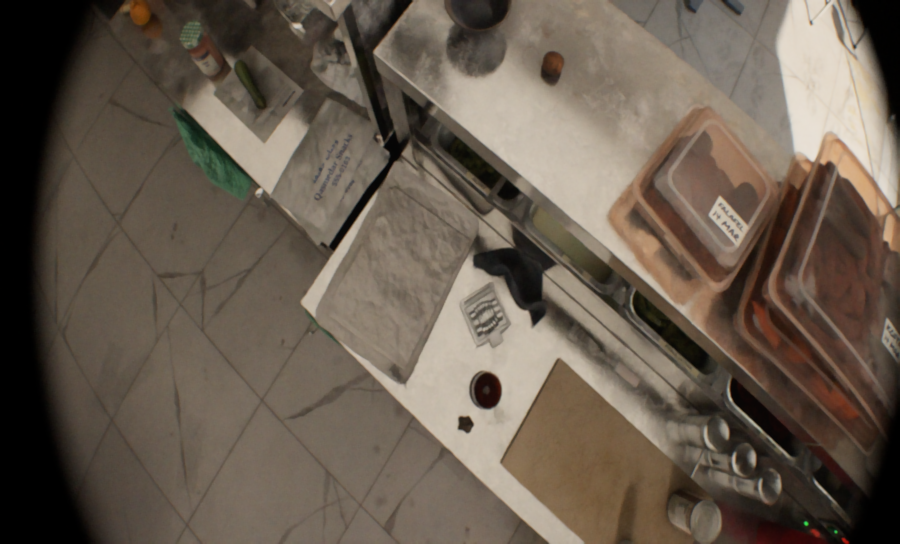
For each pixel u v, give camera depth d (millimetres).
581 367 945
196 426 1687
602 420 906
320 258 1849
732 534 871
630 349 956
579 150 681
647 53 724
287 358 1757
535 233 890
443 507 1650
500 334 941
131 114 1991
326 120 1052
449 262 977
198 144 1294
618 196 666
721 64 2108
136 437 1666
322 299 952
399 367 927
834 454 585
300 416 1709
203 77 1085
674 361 842
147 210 1882
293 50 1103
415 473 1674
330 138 1040
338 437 1696
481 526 1637
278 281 1824
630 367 947
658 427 920
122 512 1593
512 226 906
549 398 914
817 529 869
